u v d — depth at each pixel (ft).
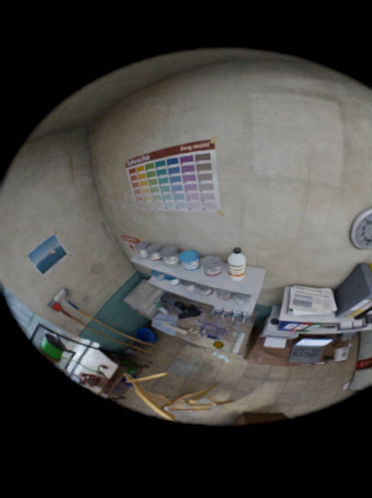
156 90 0.879
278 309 3.505
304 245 2.172
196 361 4.116
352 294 1.778
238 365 3.910
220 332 3.717
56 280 1.905
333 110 0.680
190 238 2.897
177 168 1.972
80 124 1.088
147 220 2.989
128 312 4.657
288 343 3.315
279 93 0.755
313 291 2.522
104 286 3.689
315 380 2.049
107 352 2.550
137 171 2.199
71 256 2.529
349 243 1.834
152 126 1.499
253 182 1.808
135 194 2.595
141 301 4.394
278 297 3.374
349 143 0.949
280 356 2.864
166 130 1.534
